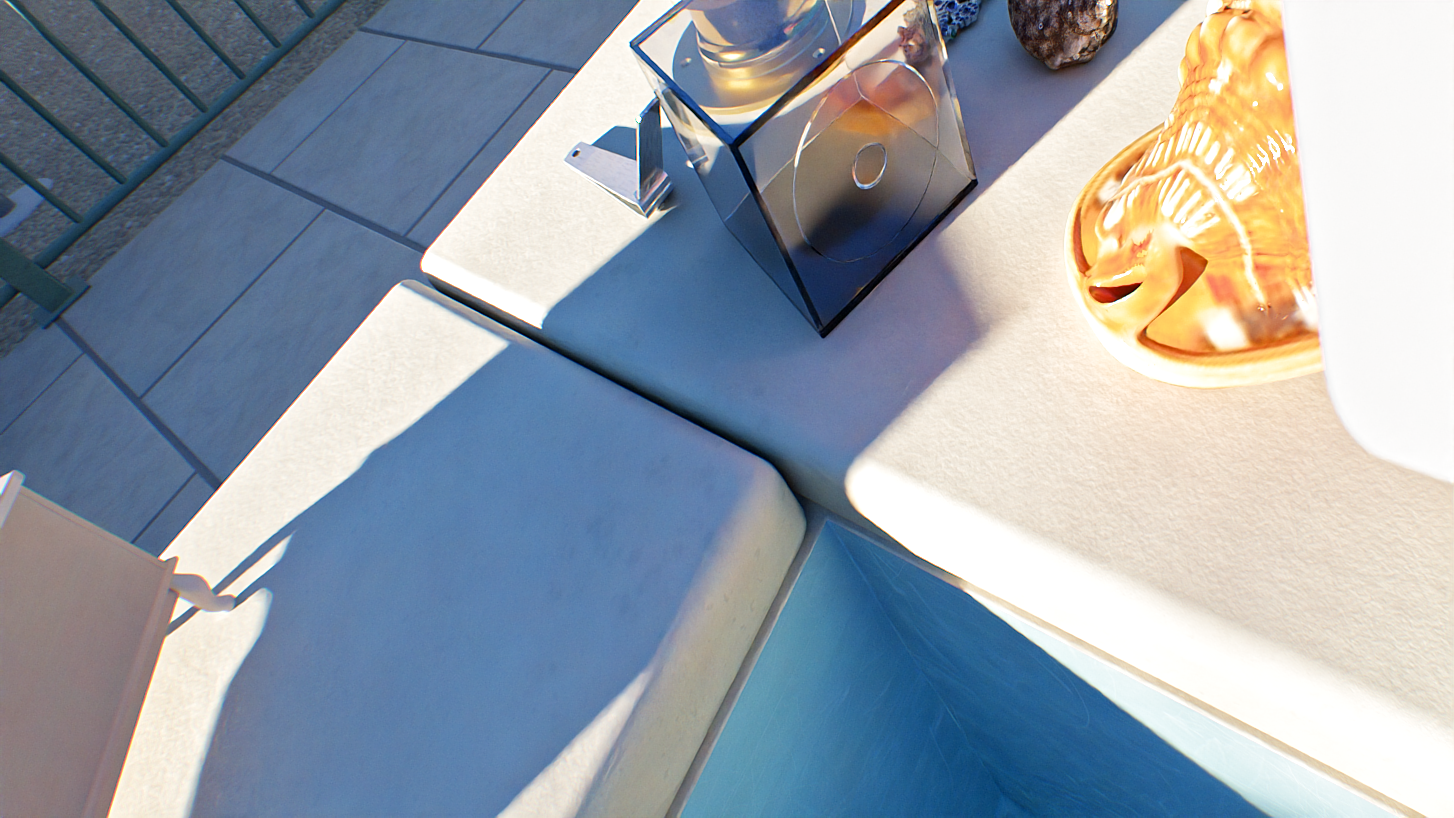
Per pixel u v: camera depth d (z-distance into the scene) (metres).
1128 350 0.226
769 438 0.262
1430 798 0.174
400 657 0.253
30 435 1.411
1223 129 0.202
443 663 0.247
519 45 1.709
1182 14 0.314
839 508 0.265
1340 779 0.197
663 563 0.244
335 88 1.881
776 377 0.272
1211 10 0.235
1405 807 0.190
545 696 0.230
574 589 0.248
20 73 2.787
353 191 1.566
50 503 0.241
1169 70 0.299
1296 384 0.216
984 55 0.337
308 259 1.470
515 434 0.294
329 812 0.230
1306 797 0.216
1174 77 0.296
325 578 0.282
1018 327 0.254
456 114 1.618
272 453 0.330
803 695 0.289
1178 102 0.230
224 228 1.645
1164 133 0.234
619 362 0.302
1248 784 0.235
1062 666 0.253
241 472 0.329
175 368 1.394
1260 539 0.196
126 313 1.563
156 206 1.809
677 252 0.324
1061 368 0.241
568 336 0.319
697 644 0.234
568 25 1.691
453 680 0.242
